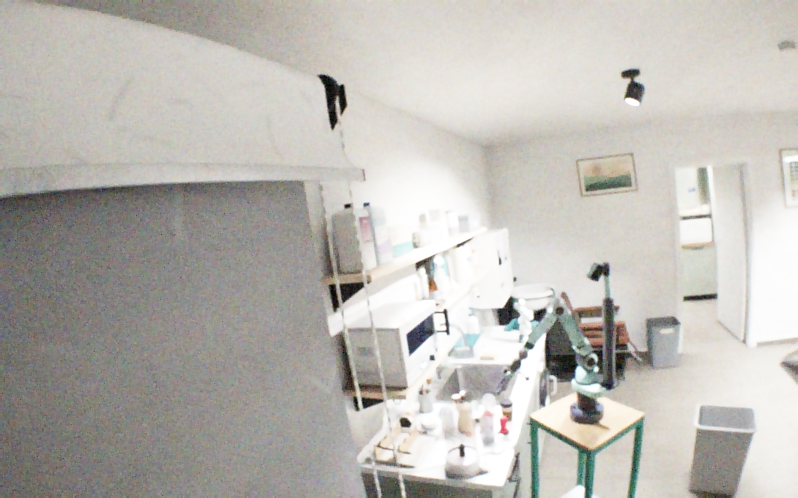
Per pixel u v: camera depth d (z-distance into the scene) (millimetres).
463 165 3410
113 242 545
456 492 1341
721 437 1652
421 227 2395
